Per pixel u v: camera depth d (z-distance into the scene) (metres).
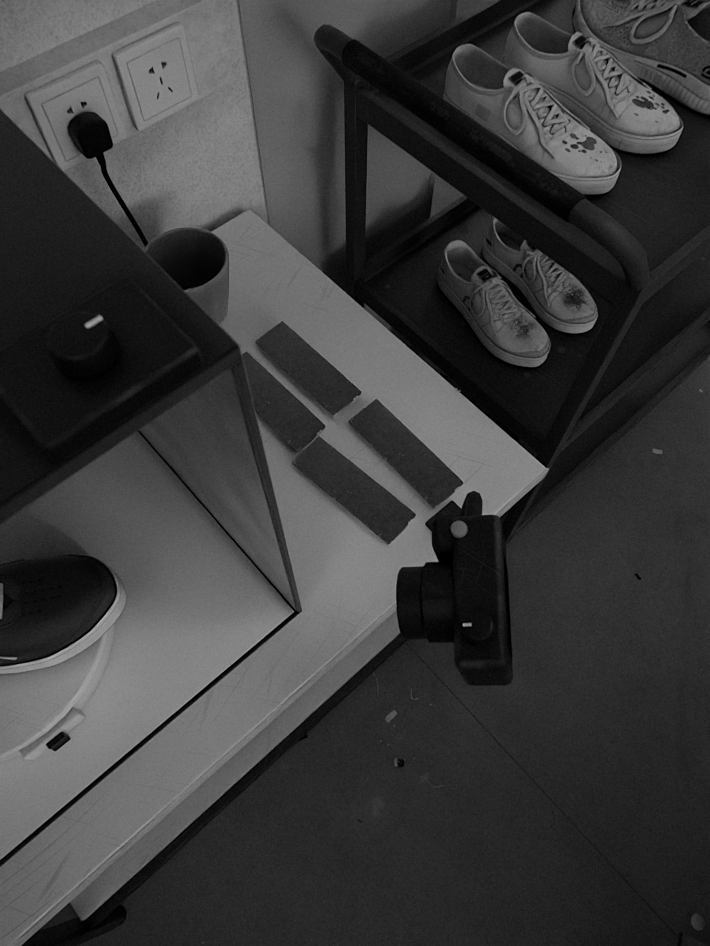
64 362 0.291
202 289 0.822
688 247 0.792
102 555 0.760
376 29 0.998
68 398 0.296
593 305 1.202
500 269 1.280
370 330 0.912
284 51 0.915
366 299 1.253
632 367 1.196
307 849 1.298
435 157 0.881
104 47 0.695
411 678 1.441
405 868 1.285
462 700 1.422
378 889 1.269
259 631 0.723
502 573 0.481
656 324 1.239
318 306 0.929
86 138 0.713
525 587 1.532
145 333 0.312
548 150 0.846
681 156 0.906
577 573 1.547
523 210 0.820
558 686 1.435
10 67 0.682
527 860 1.292
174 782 0.663
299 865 1.286
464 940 1.234
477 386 1.142
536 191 0.690
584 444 1.545
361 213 1.116
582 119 0.922
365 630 0.732
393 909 1.255
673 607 1.513
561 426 1.027
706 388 1.775
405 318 1.205
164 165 0.885
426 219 1.455
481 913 1.253
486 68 0.913
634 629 1.490
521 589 1.530
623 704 1.420
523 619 1.499
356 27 0.970
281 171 1.063
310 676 0.709
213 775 1.157
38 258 0.353
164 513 0.784
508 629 0.481
